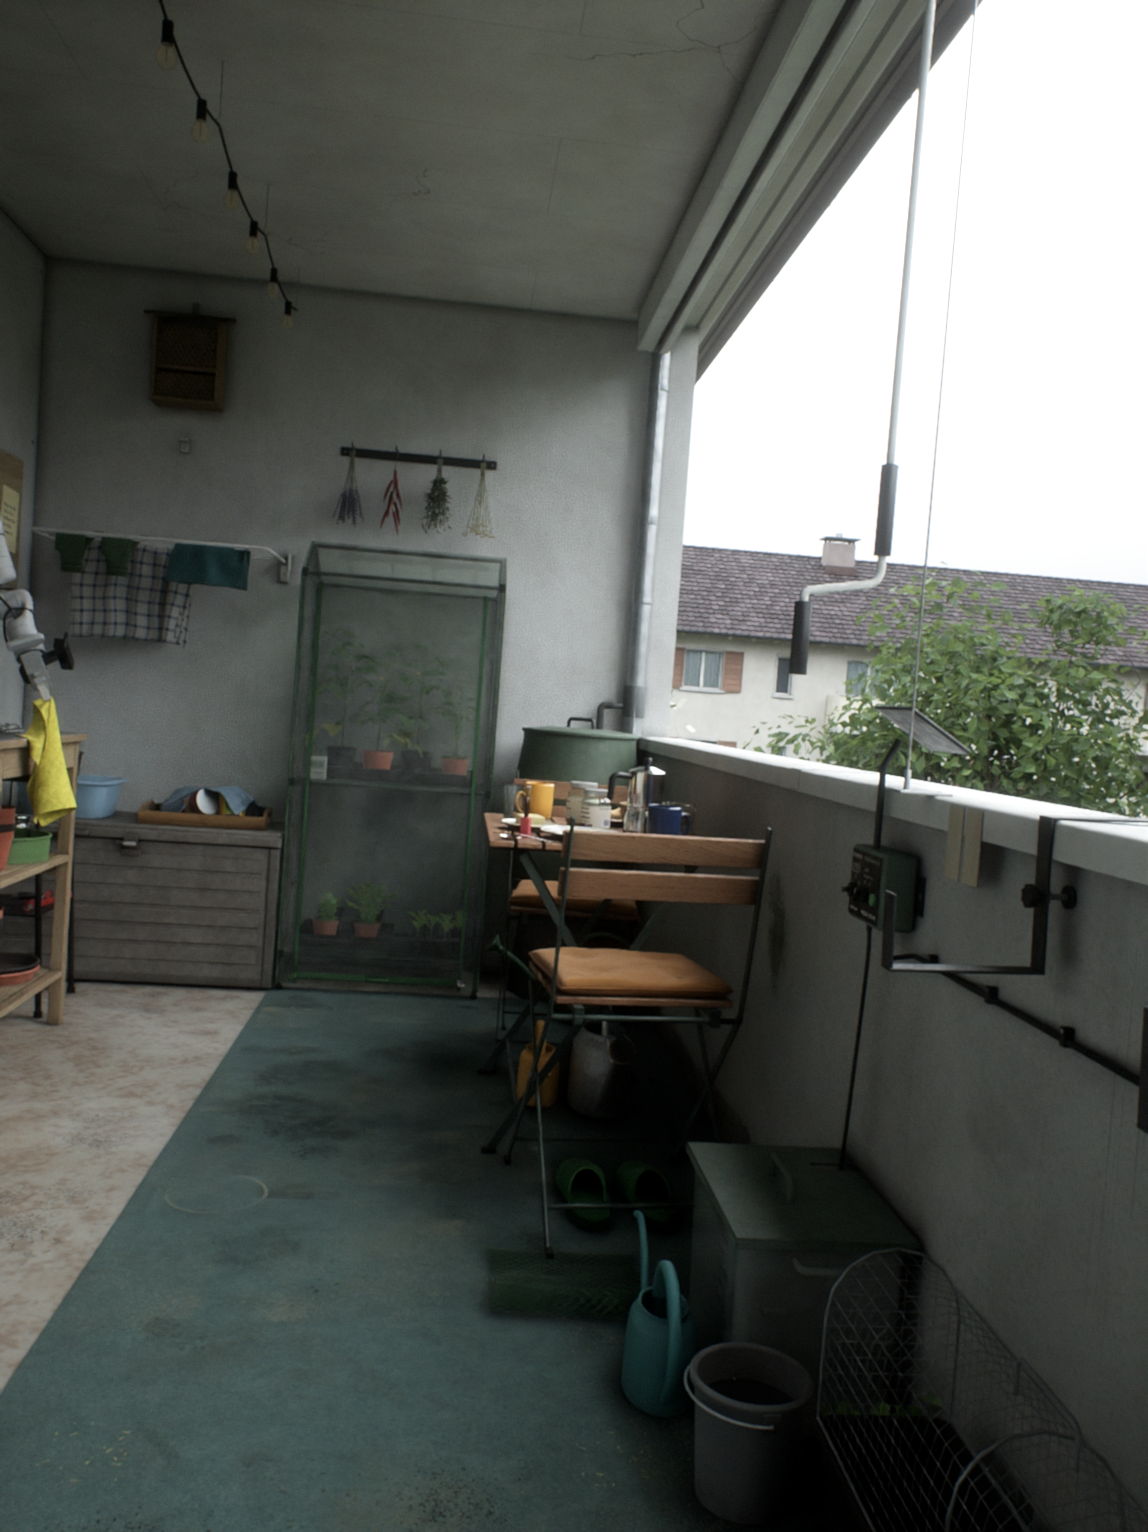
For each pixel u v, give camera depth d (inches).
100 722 179.67
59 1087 121.26
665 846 93.31
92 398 177.41
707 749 136.61
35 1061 128.74
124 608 172.59
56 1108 115.41
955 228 68.93
